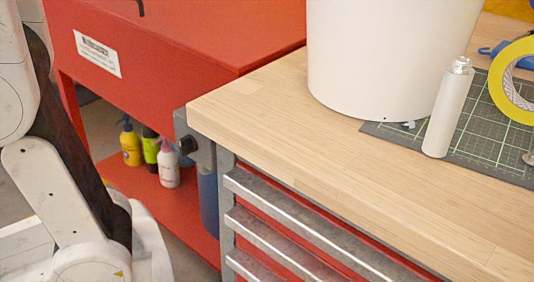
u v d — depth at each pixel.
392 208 0.470
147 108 1.040
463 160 0.538
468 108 0.640
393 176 0.514
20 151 0.686
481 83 0.706
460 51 0.565
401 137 0.575
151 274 1.102
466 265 0.421
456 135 0.582
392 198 0.483
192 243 1.297
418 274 0.511
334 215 0.574
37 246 0.978
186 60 0.849
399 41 0.525
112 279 0.854
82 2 1.027
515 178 0.512
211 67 0.805
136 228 1.148
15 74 0.581
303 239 0.634
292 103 0.646
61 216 0.779
